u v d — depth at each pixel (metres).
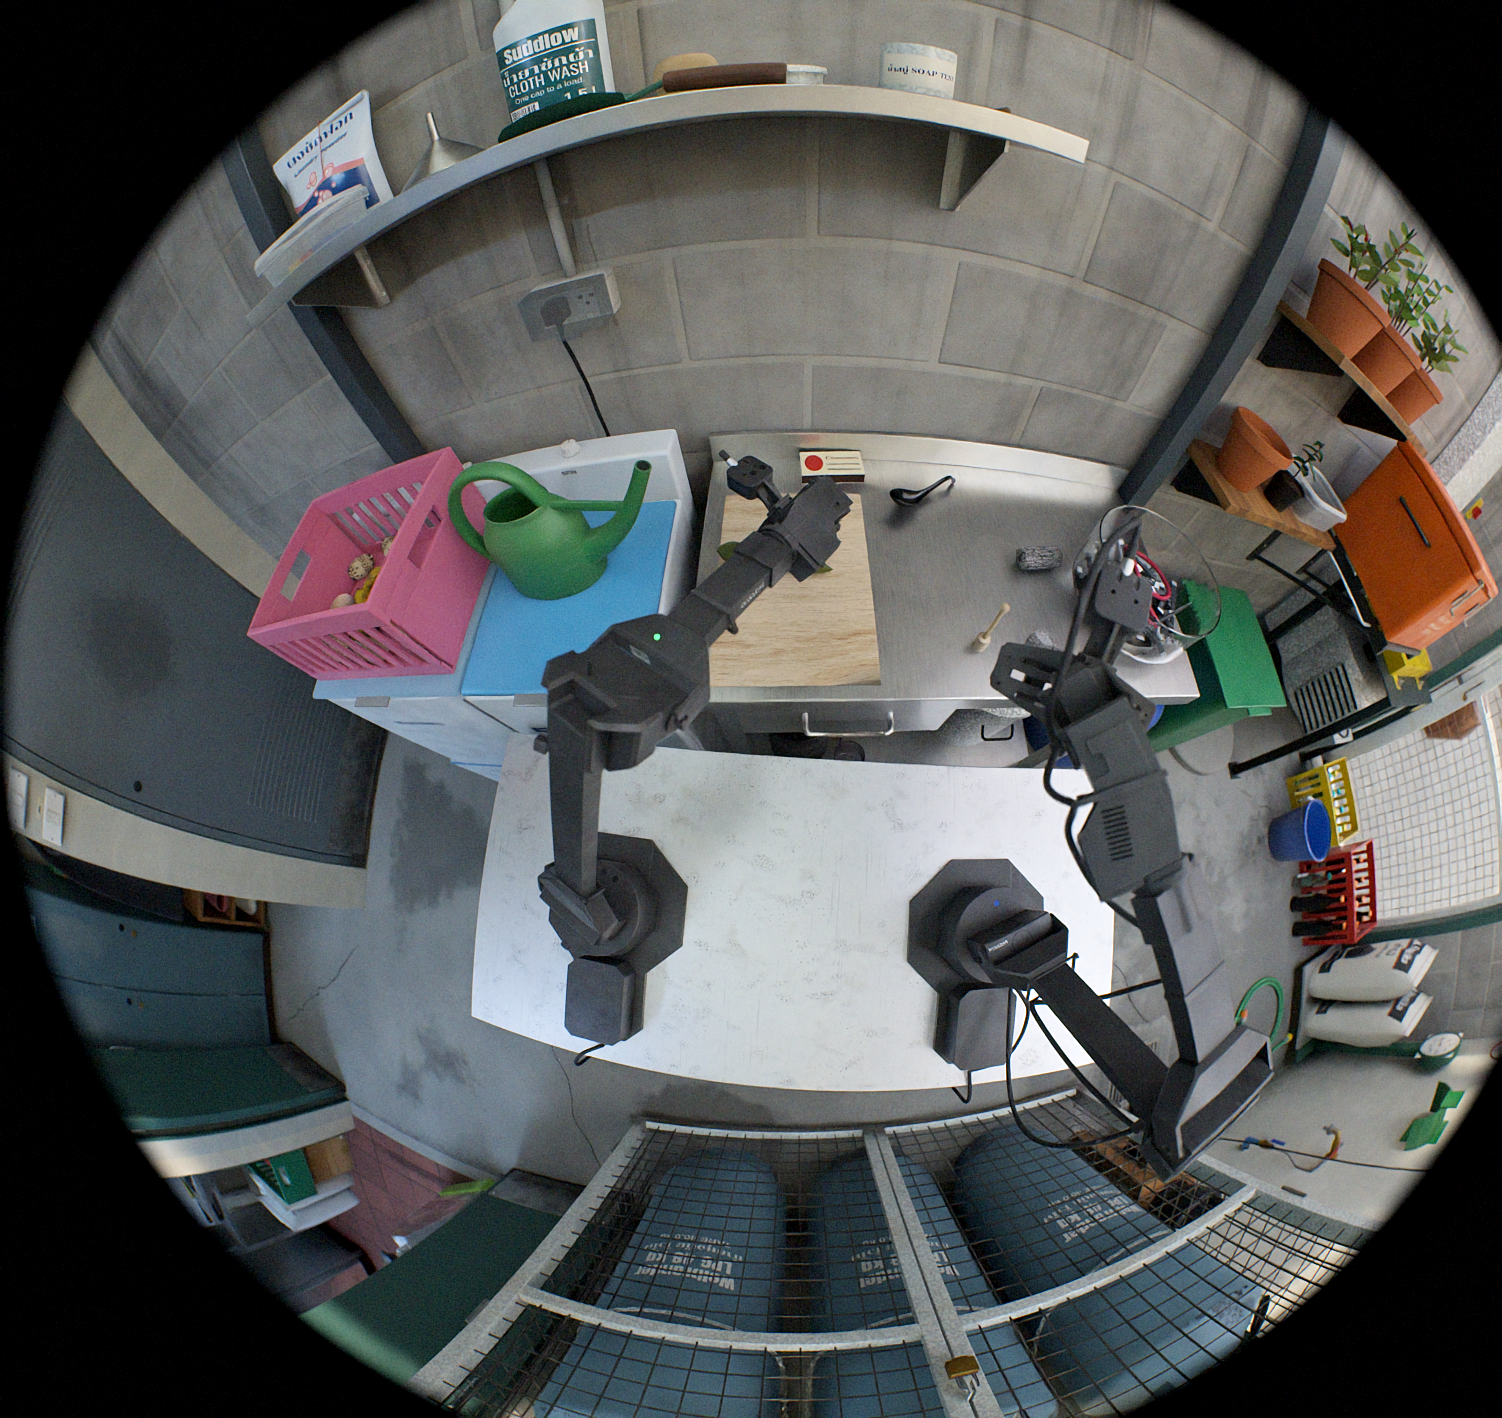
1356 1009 0.569
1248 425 0.463
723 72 0.138
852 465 0.750
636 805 0.634
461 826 1.306
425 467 0.531
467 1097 0.936
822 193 0.356
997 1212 0.576
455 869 1.250
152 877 0.307
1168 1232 0.257
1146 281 0.375
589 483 0.680
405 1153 0.772
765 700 0.611
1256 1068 0.139
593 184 0.309
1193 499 0.781
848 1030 0.515
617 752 0.308
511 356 0.540
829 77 0.193
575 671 0.306
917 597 0.670
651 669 0.346
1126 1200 0.419
